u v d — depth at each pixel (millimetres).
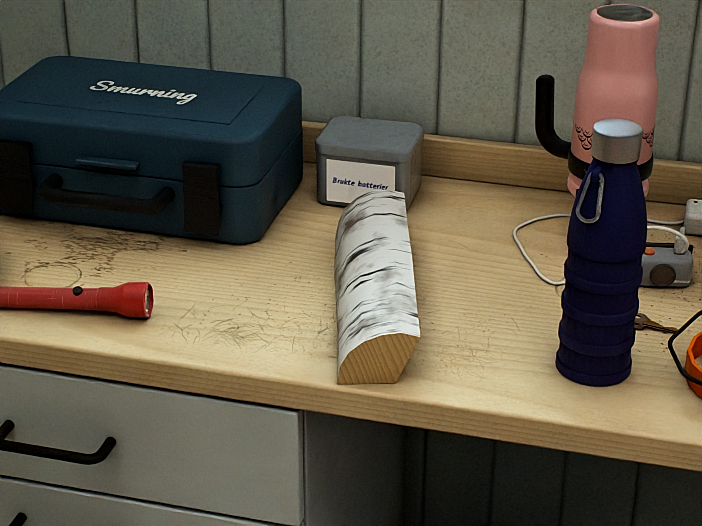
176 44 1685
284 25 1640
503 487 1865
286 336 1334
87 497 1401
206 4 1654
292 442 1299
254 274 1444
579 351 1246
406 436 1868
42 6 1709
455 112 1631
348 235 1442
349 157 1551
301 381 1265
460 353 1308
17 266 1457
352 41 1623
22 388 1356
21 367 1350
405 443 1873
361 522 1639
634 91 1409
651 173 1585
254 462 1323
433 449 1866
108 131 1475
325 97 1666
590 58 1420
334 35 1626
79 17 1703
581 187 1199
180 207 1495
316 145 1558
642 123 1429
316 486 1386
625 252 1193
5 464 1410
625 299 1221
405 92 1636
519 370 1282
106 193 1511
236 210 1478
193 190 1465
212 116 1495
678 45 1525
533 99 1598
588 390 1253
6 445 1345
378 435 1673
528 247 1500
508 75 1592
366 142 1551
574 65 1566
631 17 1397
